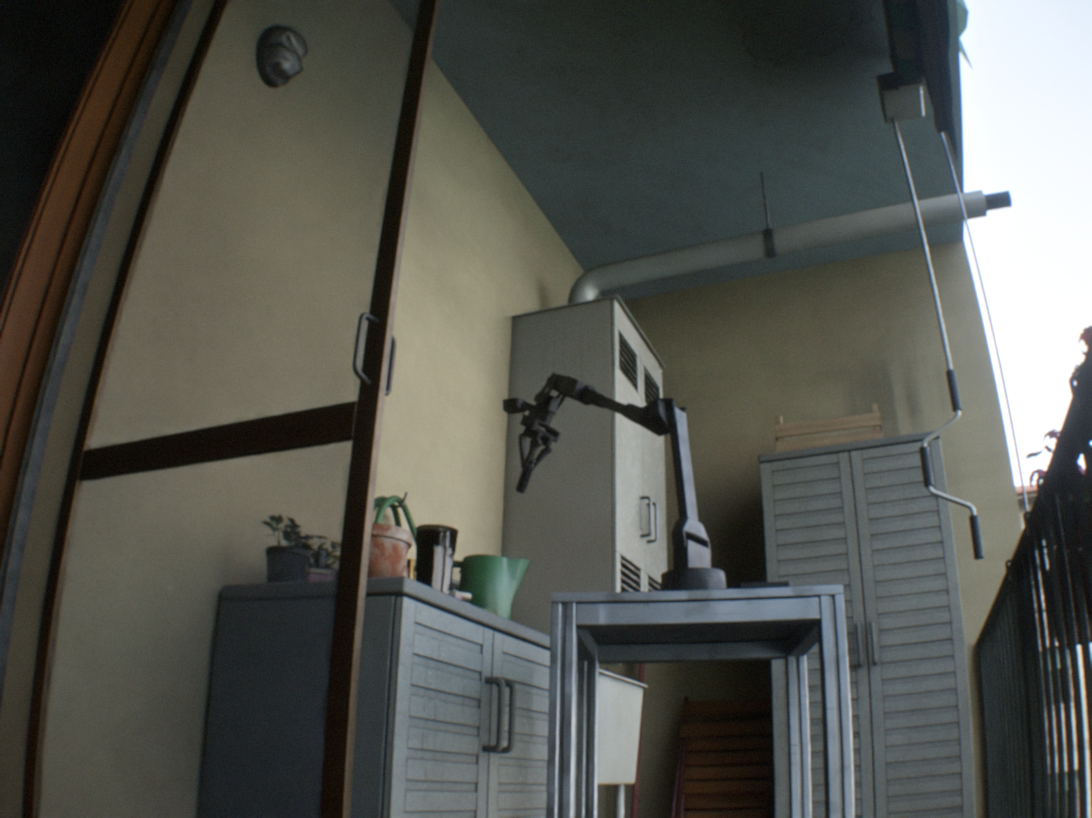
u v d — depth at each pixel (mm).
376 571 1480
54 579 1201
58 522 1247
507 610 1899
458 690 1496
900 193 3298
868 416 3087
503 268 3058
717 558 3454
